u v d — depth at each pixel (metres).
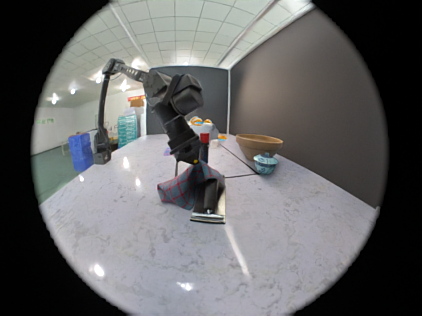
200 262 0.133
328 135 0.352
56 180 0.836
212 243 0.177
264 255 0.135
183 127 0.255
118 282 0.051
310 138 0.481
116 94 6.705
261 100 0.924
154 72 0.210
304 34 0.257
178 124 0.248
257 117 1.024
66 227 0.073
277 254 0.129
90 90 3.813
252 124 1.123
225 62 4.136
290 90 0.571
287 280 0.069
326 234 0.119
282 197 0.308
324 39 0.166
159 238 0.173
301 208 0.238
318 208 0.213
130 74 0.254
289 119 0.638
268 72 0.740
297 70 0.452
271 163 0.422
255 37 1.977
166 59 3.595
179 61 3.969
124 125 2.021
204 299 0.063
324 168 0.382
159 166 0.523
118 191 0.289
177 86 0.207
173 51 3.021
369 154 0.126
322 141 0.396
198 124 1.103
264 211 0.260
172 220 0.230
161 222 0.217
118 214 0.199
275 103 0.753
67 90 2.122
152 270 0.098
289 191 0.334
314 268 0.065
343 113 0.240
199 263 0.131
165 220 0.226
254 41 2.198
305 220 0.190
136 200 0.272
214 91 1.588
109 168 0.432
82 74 1.904
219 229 0.214
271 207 0.271
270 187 0.373
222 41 2.491
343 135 0.259
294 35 0.327
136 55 2.620
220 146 0.955
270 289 0.065
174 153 0.241
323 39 0.171
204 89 1.551
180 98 0.211
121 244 0.125
